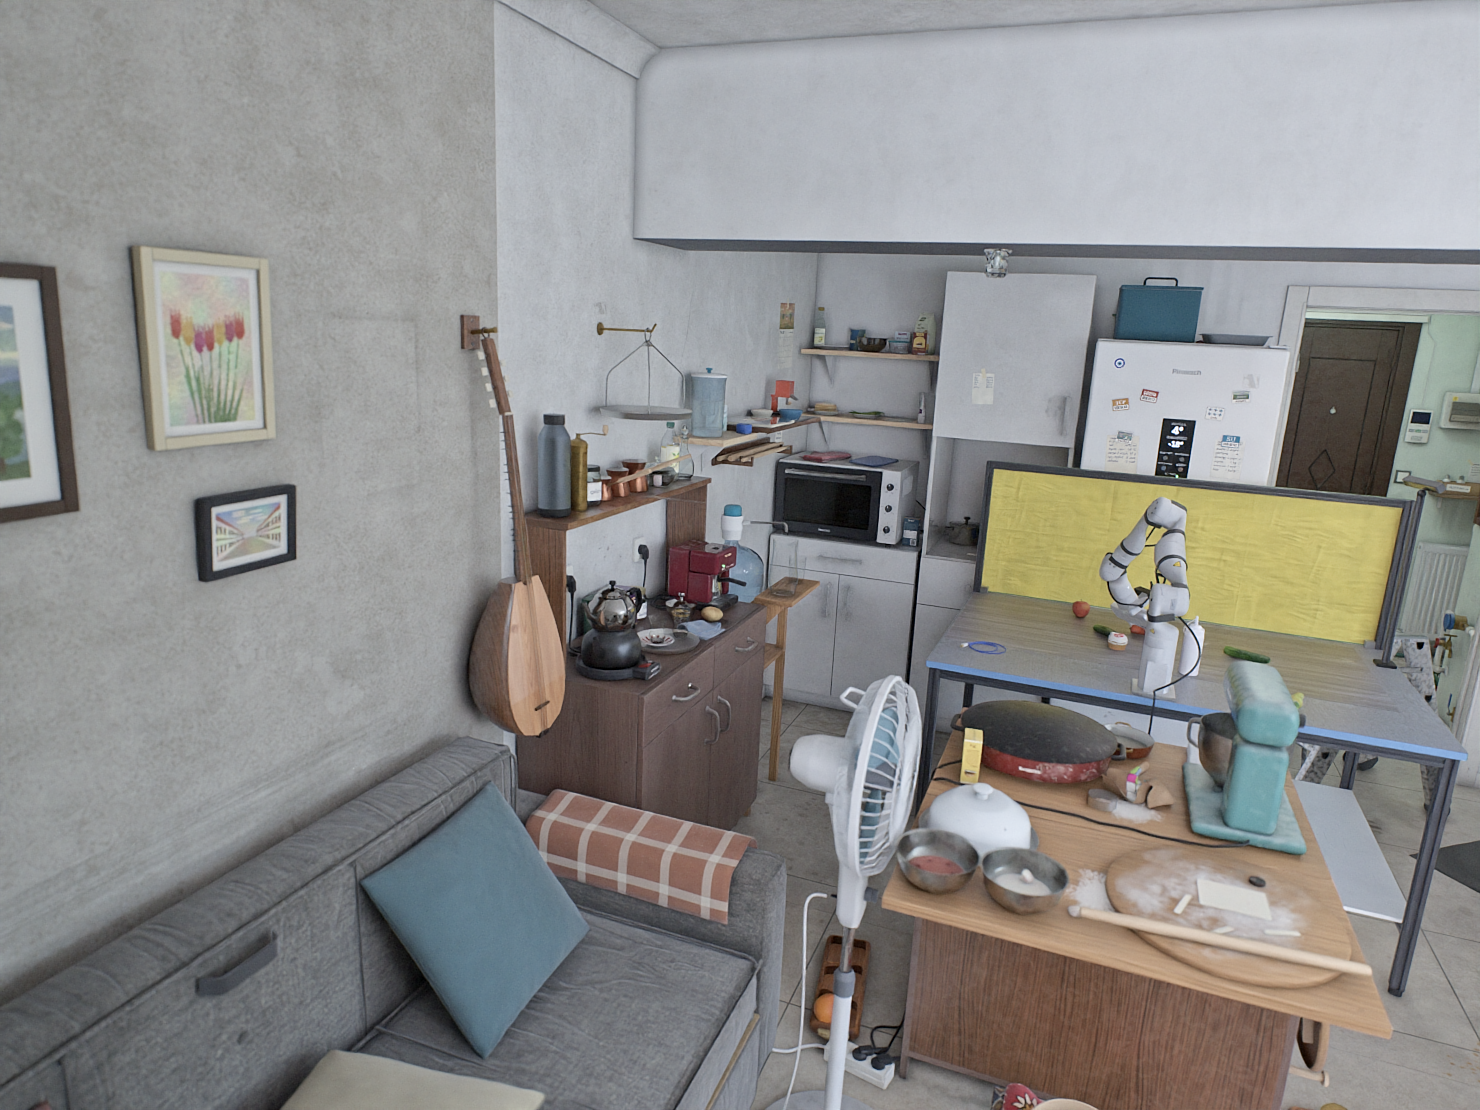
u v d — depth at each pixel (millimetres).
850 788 1953
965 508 4690
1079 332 3826
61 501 1396
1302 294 4002
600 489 2715
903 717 2064
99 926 1560
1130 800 2153
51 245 1357
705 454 3660
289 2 1676
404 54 1948
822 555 4453
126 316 1472
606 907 2284
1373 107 2202
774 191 2750
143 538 1546
